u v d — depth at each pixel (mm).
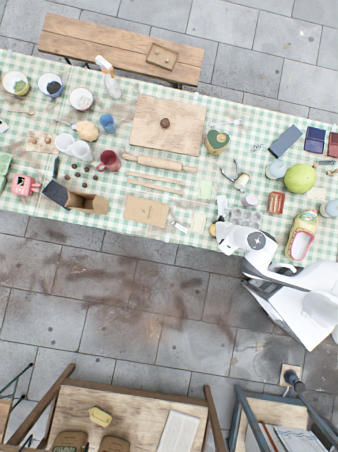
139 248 1860
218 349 1848
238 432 1676
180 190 1184
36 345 1763
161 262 1864
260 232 818
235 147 1218
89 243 1837
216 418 1487
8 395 1562
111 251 1844
